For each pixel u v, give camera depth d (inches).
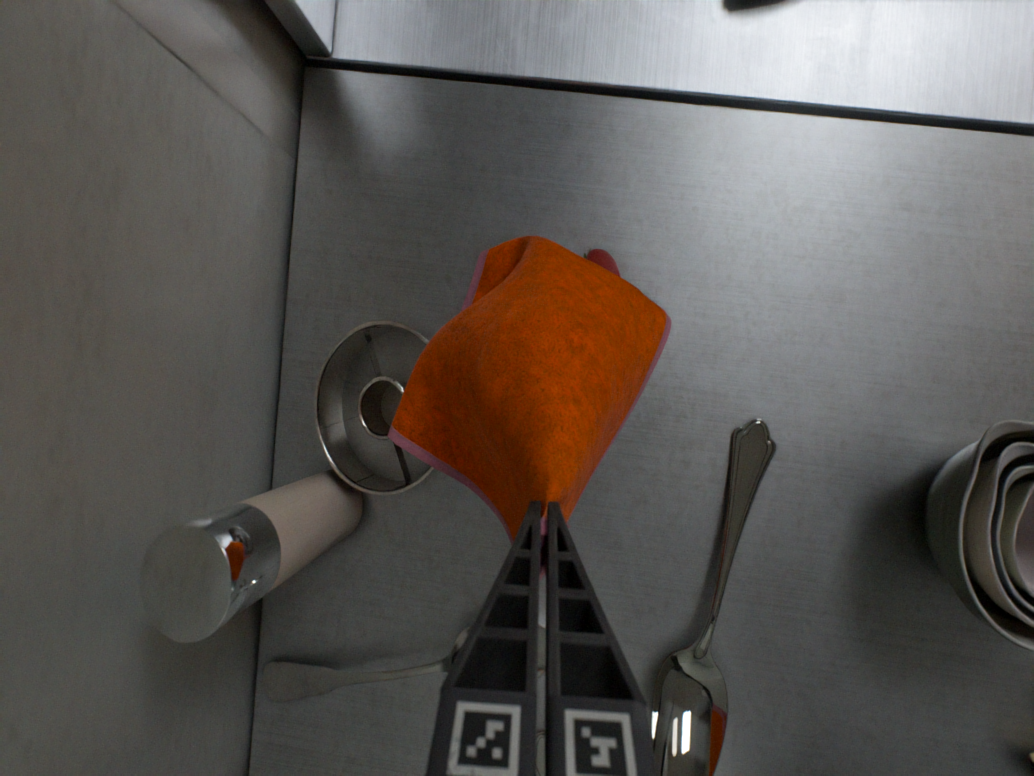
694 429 14.32
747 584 14.26
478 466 12.63
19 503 8.25
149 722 11.52
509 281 11.72
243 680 15.18
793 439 14.17
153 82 10.16
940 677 13.98
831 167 14.07
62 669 9.26
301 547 11.21
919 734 14.02
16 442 8.13
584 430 9.02
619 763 4.67
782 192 14.15
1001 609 12.62
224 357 13.05
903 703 14.04
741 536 14.26
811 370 14.13
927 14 13.90
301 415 14.97
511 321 10.23
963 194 13.87
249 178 13.45
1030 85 13.76
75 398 9.07
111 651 10.31
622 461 14.44
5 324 7.82
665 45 14.31
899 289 13.98
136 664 11.00
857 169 14.03
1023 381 13.81
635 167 14.37
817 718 14.17
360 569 14.89
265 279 14.56
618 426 12.31
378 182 14.79
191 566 8.81
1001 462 11.39
